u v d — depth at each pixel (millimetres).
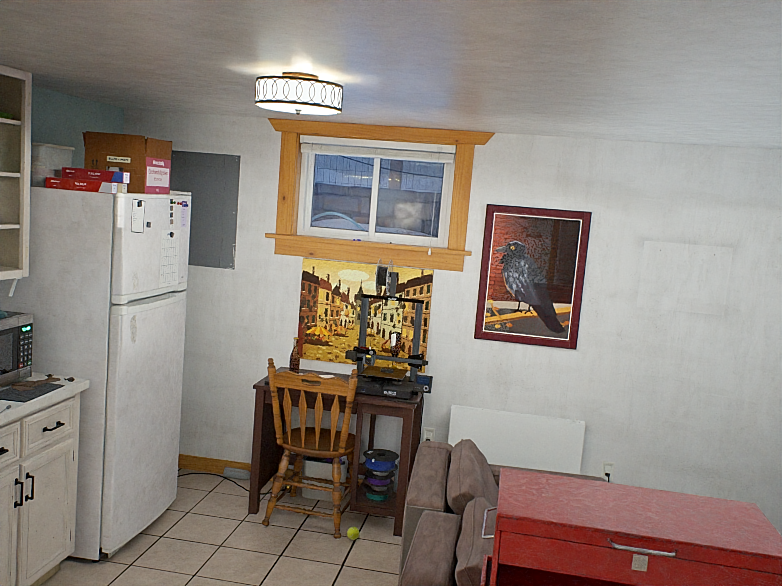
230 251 4727
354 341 4637
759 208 4177
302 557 3879
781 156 4130
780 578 1666
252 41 2185
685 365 4334
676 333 4324
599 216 4326
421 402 4538
